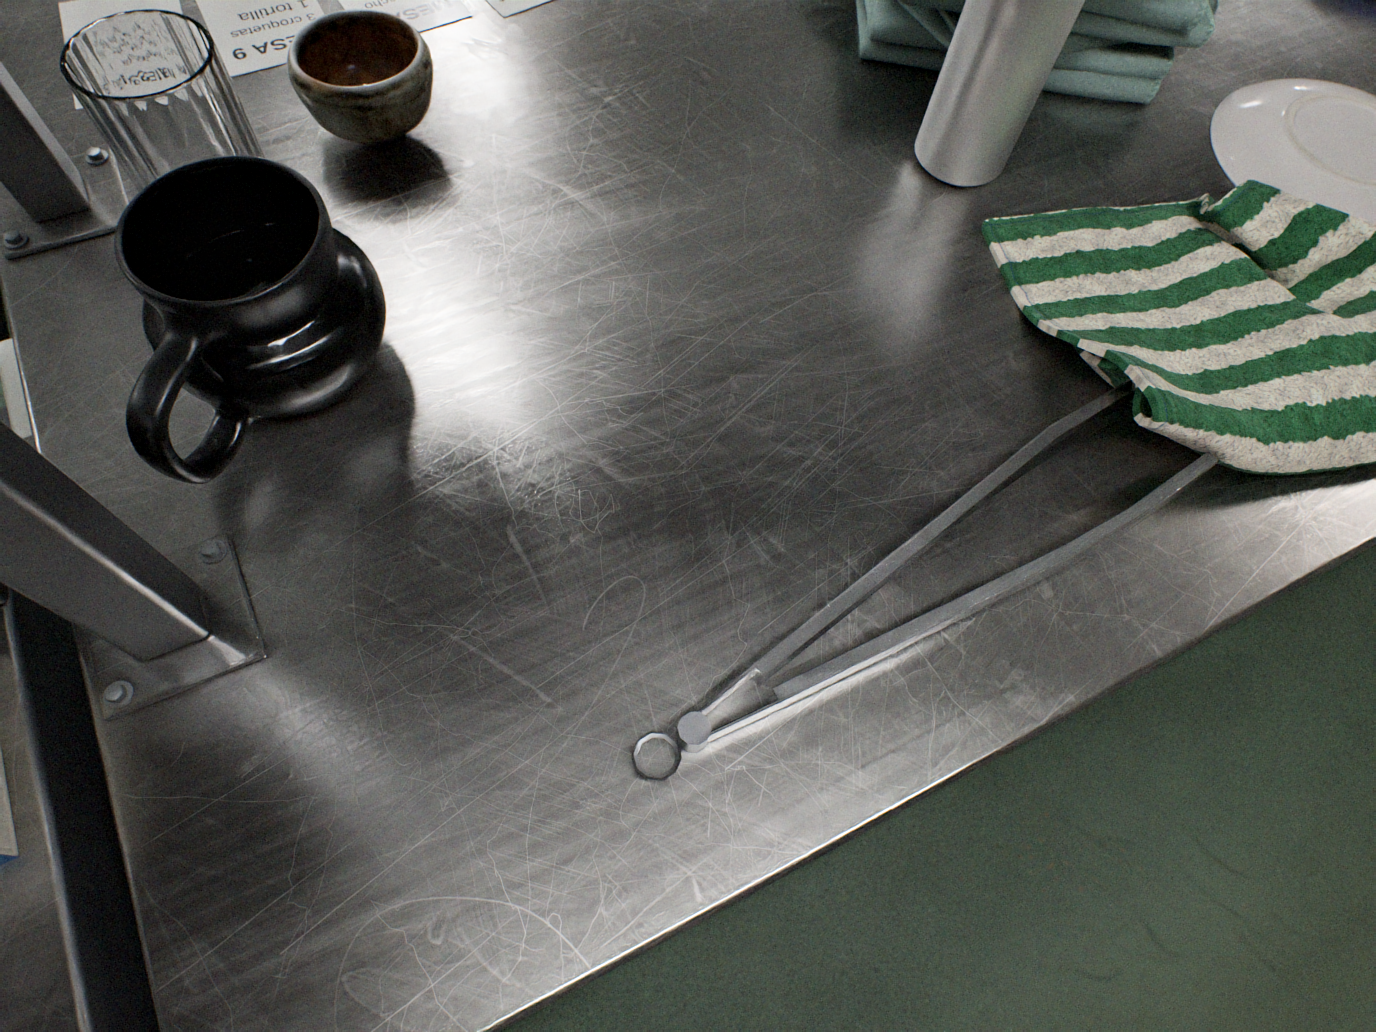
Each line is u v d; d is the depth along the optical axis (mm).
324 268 355
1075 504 418
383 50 490
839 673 350
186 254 377
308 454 403
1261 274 458
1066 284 474
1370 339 429
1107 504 419
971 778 1248
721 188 502
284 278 337
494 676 360
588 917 320
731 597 384
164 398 333
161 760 336
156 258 360
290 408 381
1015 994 1120
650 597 381
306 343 364
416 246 466
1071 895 1182
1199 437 389
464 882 323
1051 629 386
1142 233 499
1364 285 470
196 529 382
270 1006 300
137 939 345
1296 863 1221
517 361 435
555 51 550
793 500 408
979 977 1127
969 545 403
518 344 440
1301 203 463
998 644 381
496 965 311
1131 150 542
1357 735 1316
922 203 507
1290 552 413
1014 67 440
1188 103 568
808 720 360
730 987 1104
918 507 411
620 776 345
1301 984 1147
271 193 374
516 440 414
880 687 369
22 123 409
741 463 416
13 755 333
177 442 401
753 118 532
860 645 355
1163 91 572
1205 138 553
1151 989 1133
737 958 1120
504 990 307
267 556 378
